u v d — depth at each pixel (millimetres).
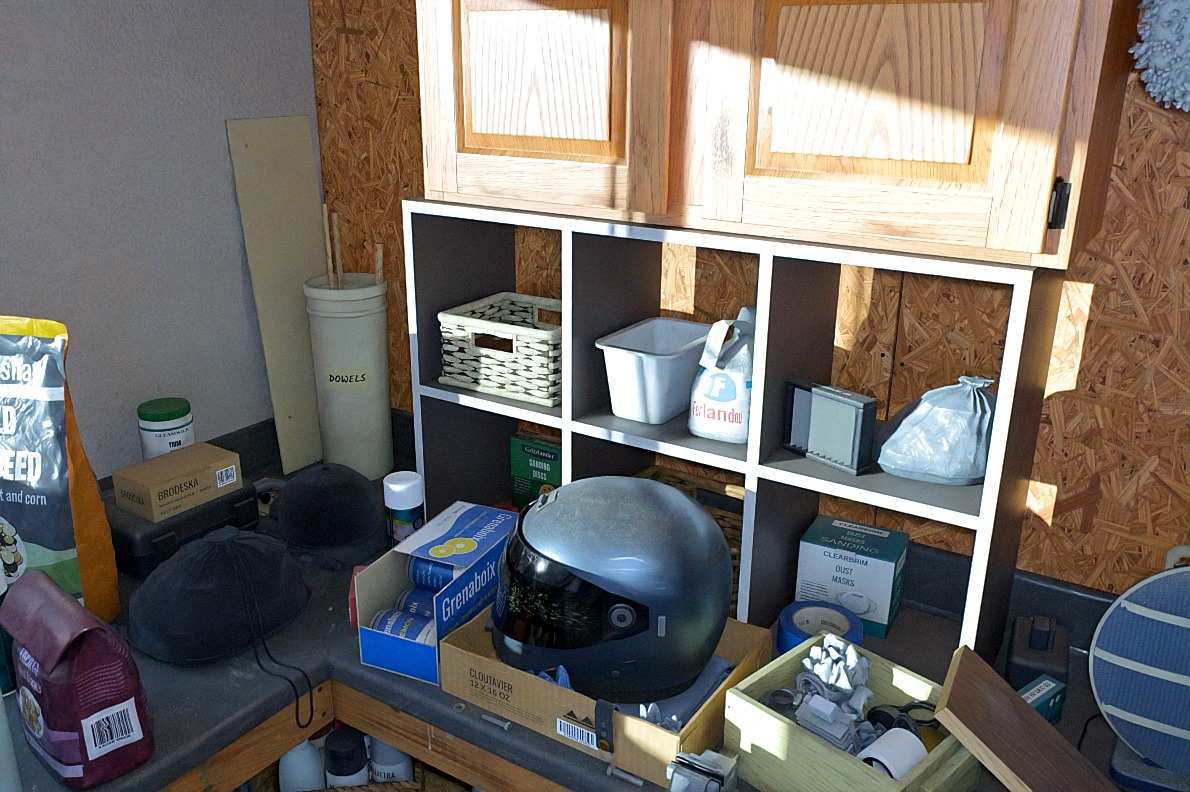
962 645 1188
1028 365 1167
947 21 1043
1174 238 1266
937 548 1551
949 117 1068
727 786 1141
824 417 1306
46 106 1570
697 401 1382
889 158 1114
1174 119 1231
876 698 1259
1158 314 1299
